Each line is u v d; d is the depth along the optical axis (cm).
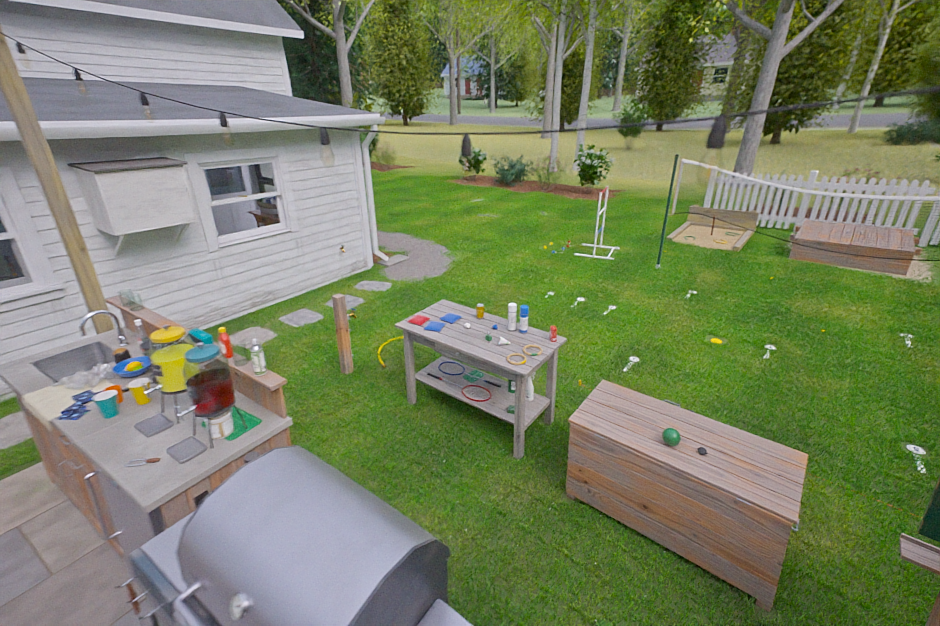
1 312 441.7
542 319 578.2
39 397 292.7
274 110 610.9
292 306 623.7
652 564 292.0
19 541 323.8
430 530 311.7
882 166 1428.4
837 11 1747.4
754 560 267.7
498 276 713.3
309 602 146.6
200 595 175.2
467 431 396.2
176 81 775.0
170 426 263.1
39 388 301.3
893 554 305.4
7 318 444.9
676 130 2615.4
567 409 419.6
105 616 277.6
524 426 360.4
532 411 380.1
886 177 1280.6
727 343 526.6
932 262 744.4
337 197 675.4
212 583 165.9
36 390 299.3
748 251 798.9
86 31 688.5
